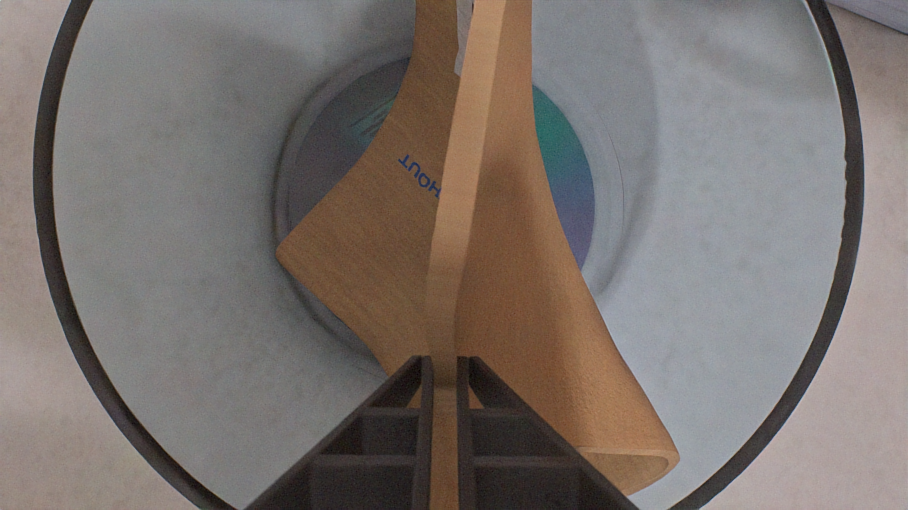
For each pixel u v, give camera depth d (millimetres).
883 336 365
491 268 172
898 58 367
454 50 288
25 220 348
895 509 364
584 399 196
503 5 91
